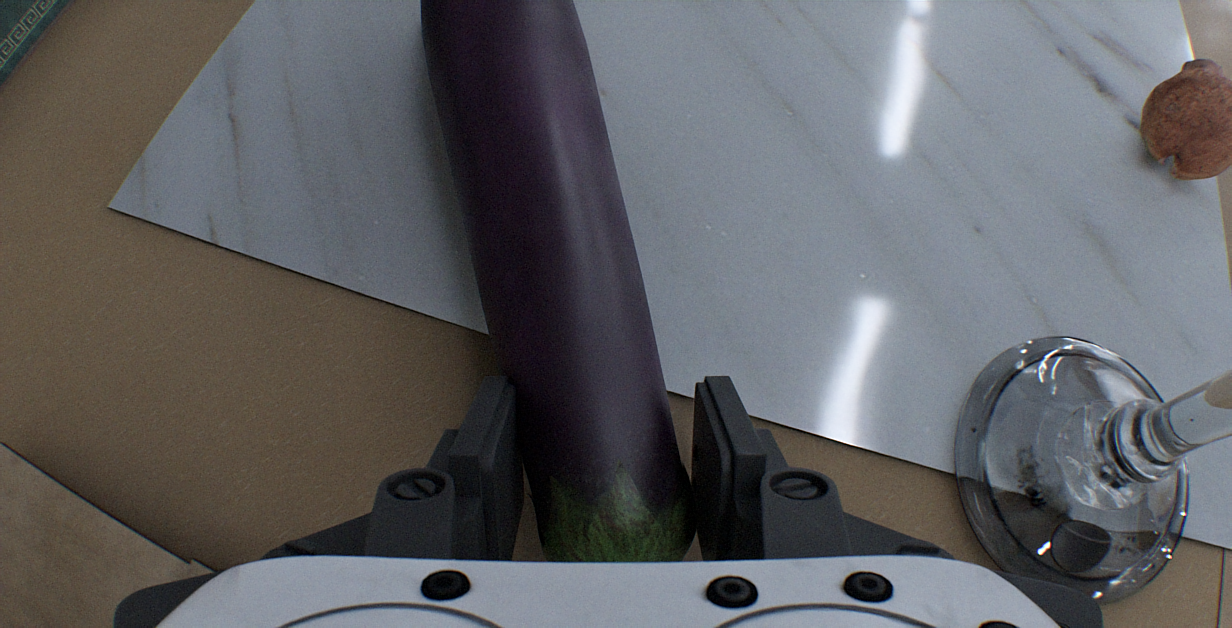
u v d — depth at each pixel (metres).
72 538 0.153
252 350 0.187
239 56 0.238
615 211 0.160
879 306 0.182
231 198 0.209
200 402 0.181
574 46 0.180
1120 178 0.196
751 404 0.173
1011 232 0.189
